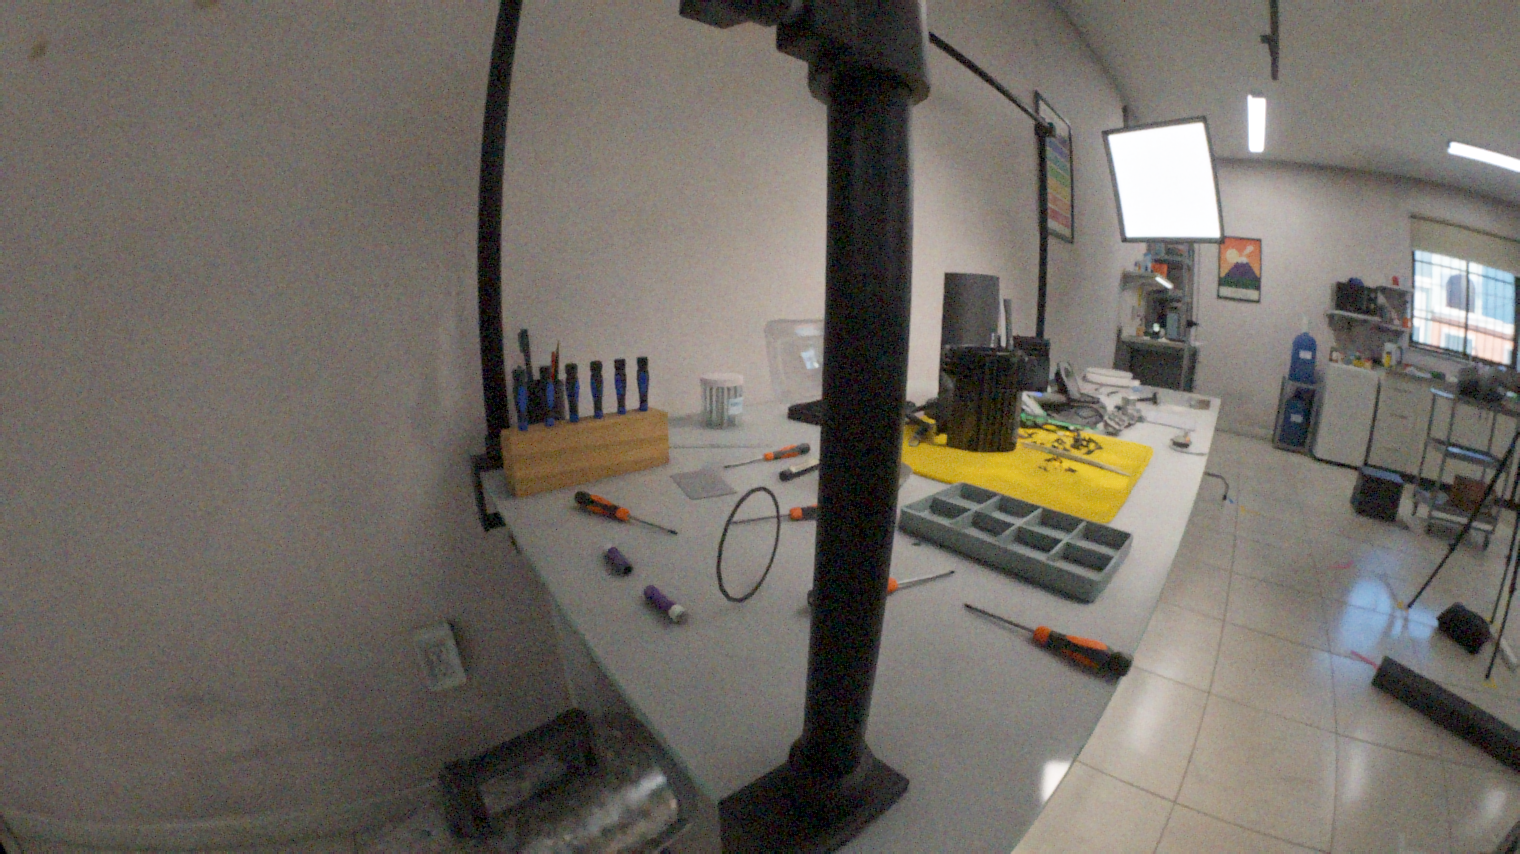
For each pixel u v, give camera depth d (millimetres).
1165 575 350
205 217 383
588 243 778
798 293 1086
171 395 386
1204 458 663
